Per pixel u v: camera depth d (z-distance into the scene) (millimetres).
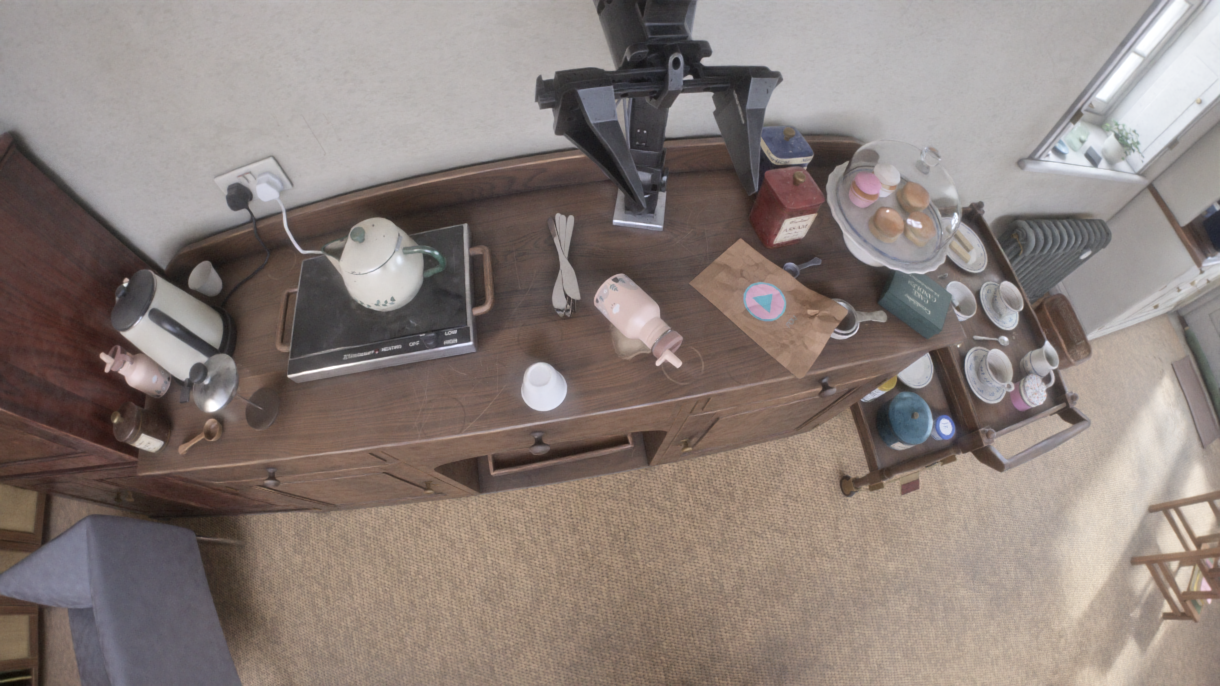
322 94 602
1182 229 1041
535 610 1349
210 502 1138
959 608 1307
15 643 849
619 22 260
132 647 642
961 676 1197
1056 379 909
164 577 870
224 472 738
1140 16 498
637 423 886
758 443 1465
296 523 1418
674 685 1254
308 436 678
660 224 833
